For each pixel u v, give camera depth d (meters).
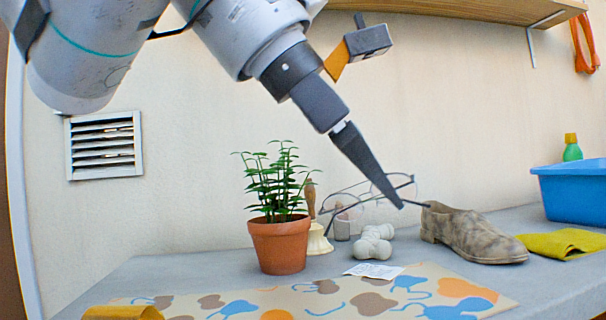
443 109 0.904
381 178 0.293
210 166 0.785
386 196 0.299
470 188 0.911
